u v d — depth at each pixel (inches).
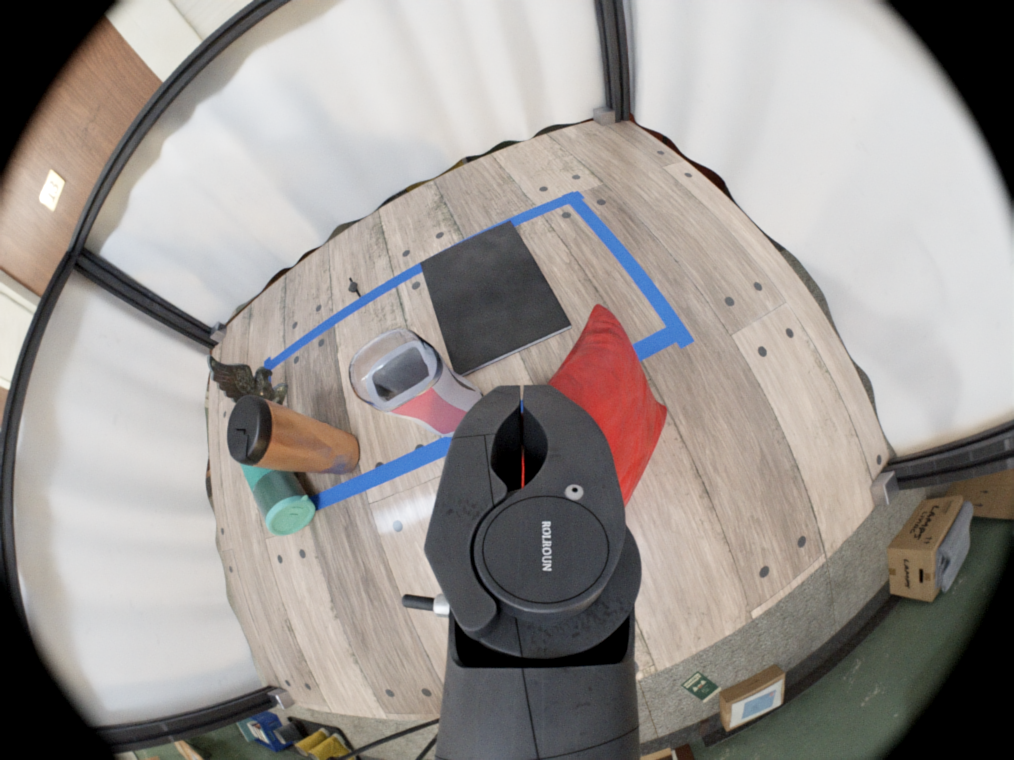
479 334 17.88
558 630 2.93
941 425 5.00
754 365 13.99
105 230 10.00
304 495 15.76
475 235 20.42
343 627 14.51
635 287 17.02
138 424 14.86
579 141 22.36
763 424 13.00
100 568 6.28
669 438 14.20
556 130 25.60
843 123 5.48
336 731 37.68
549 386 6.71
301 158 18.05
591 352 10.40
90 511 7.45
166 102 6.36
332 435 15.67
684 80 13.97
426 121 19.72
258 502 14.68
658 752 25.60
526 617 2.96
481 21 13.00
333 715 39.76
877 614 19.20
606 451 4.60
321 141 17.23
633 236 18.11
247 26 5.84
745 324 14.75
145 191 10.92
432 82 17.22
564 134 23.11
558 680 2.30
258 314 25.33
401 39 12.78
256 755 24.26
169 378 20.17
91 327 10.94
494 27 13.48
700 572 11.70
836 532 9.64
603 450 4.62
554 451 4.69
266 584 16.51
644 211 18.55
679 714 28.77
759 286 15.11
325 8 8.30
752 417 13.29
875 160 5.03
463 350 17.81
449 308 18.94
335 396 19.57
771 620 30.88
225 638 13.49
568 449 4.70
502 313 17.96
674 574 12.04
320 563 16.19
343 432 17.21
